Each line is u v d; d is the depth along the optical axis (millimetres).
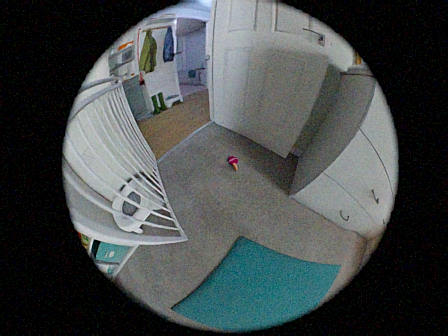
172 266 332
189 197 619
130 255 267
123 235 91
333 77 265
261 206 609
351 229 308
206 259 399
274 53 347
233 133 1024
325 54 143
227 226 530
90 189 181
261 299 202
